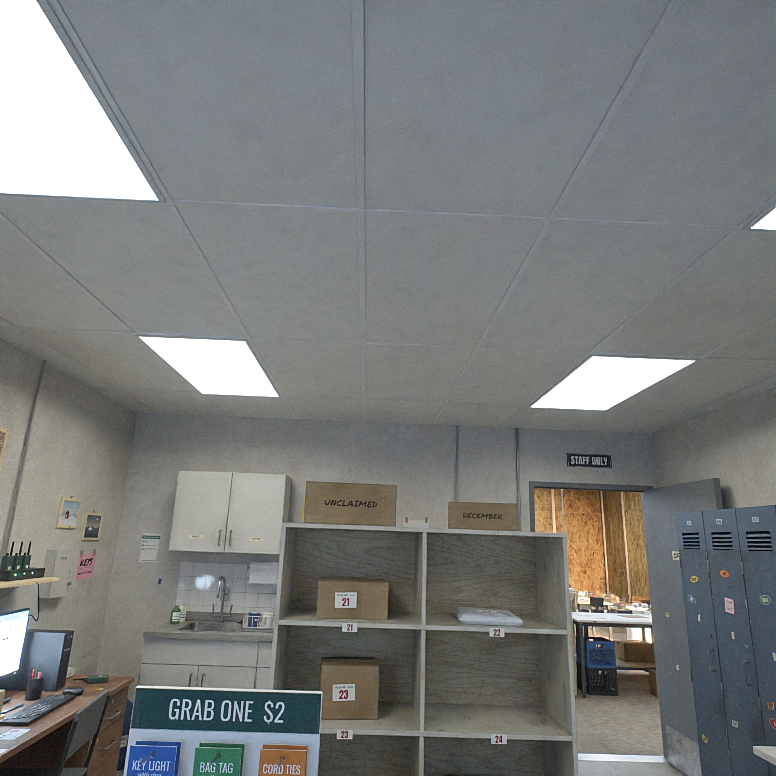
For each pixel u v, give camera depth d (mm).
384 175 1588
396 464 4815
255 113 1373
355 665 2276
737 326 2550
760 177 1538
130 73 1267
